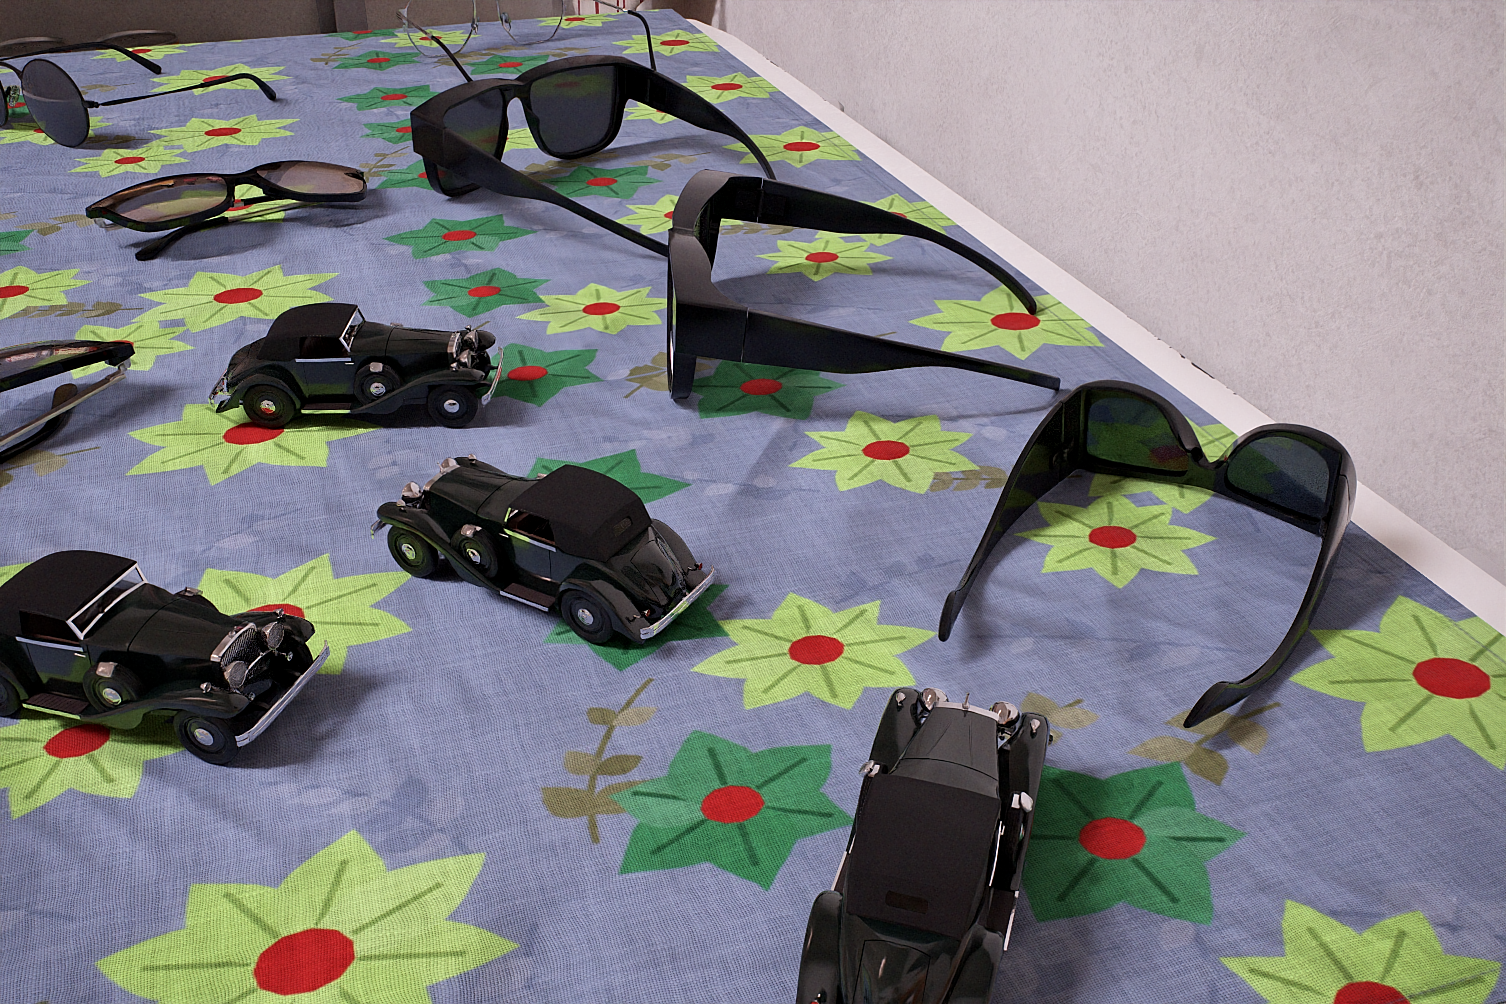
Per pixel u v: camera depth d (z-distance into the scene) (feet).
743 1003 1.028
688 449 1.729
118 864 1.143
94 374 1.902
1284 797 1.212
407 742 1.270
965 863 0.980
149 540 1.553
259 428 1.773
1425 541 1.565
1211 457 1.715
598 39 3.490
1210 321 2.358
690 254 1.780
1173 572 1.504
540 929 1.087
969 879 0.973
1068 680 1.348
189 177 2.308
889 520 1.591
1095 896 1.116
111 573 1.279
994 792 1.076
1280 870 1.140
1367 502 1.636
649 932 1.084
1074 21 2.596
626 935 1.082
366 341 1.752
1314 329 2.120
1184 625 1.423
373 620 1.428
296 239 2.329
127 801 1.205
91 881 1.128
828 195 2.112
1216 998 1.033
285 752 1.259
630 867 1.142
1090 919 1.096
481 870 1.139
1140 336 2.023
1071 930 1.087
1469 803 1.206
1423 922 1.094
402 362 1.752
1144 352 1.978
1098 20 2.522
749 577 1.494
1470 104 1.778
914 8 3.204
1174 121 2.361
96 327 2.031
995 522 1.523
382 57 3.337
